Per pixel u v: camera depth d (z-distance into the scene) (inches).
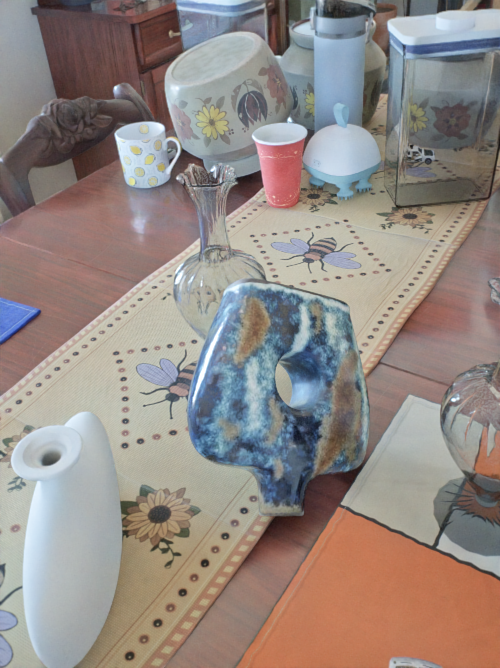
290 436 20.92
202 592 19.82
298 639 18.53
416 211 37.88
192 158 46.41
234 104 37.85
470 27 32.91
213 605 19.56
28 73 89.67
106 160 94.52
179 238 37.39
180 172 44.64
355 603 19.26
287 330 21.53
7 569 20.96
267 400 20.62
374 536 21.01
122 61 82.60
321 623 18.86
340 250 35.04
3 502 23.12
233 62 38.12
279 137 38.83
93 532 18.23
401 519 21.44
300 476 20.98
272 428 20.64
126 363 28.75
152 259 35.74
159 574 20.44
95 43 83.42
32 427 26.00
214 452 20.10
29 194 43.64
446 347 28.19
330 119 42.10
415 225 36.60
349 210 38.54
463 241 34.95
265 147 36.65
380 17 148.39
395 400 25.86
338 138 37.81
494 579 19.54
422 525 21.20
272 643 18.49
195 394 20.39
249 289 21.46
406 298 31.09
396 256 34.18
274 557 20.69
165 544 21.29
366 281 32.53
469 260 33.48
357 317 30.24
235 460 20.22
